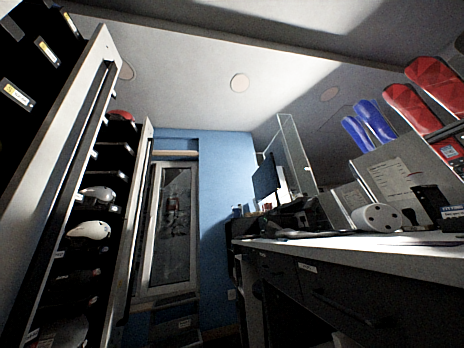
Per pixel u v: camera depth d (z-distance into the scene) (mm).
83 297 972
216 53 1350
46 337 834
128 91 1596
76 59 980
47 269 608
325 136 2817
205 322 1349
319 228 733
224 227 1732
